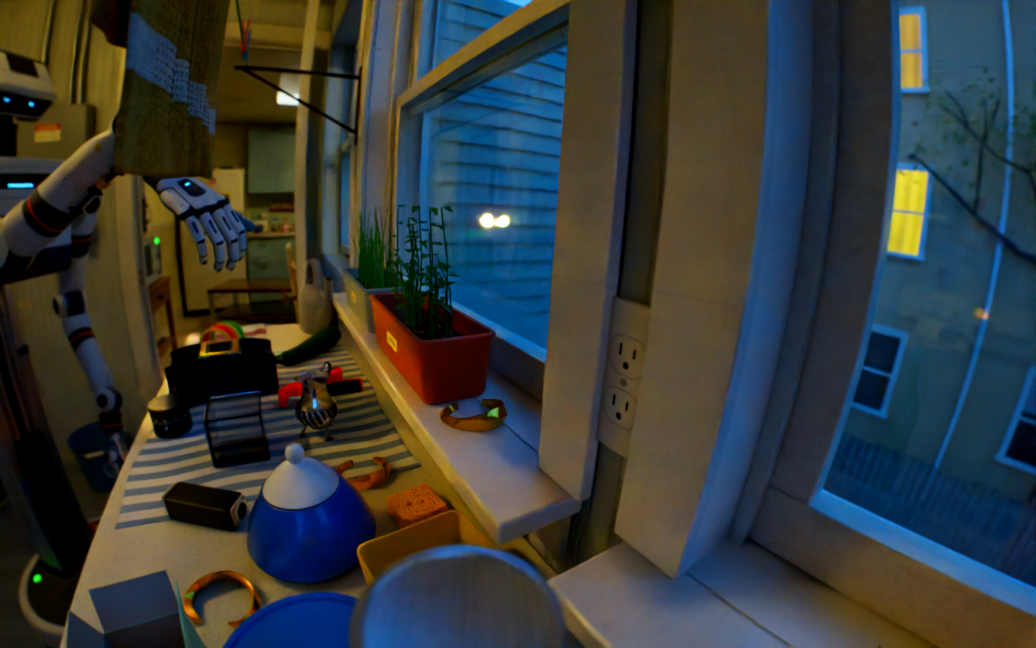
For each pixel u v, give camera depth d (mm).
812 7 190
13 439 578
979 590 135
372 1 848
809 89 200
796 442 242
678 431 233
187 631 179
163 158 193
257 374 664
